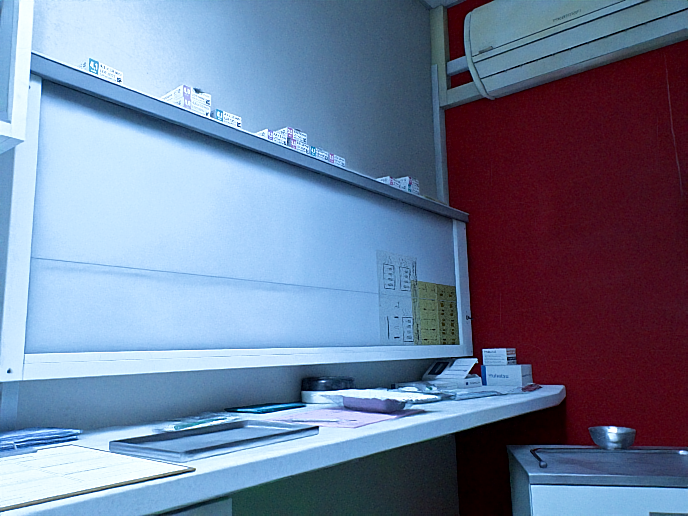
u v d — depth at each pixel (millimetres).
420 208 1886
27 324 894
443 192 2224
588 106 1959
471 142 2224
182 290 1125
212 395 1291
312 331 1409
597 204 1904
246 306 1250
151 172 1101
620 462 1295
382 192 1683
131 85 1221
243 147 1286
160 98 1105
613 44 1819
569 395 1893
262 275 1298
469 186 2208
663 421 1719
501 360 1943
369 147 1908
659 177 1798
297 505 1458
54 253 939
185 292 1130
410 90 2173
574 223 1944
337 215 1543
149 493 616
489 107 2193
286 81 1616
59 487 585
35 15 1079
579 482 1182
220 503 705
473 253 2166
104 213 1016
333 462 853
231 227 1243
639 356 1777
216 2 1442
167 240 1111
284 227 1374
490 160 2165
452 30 2336
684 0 1661
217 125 1212
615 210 1867
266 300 1299
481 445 2064
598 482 1177
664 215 1777
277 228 1355
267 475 749
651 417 1739
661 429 1720
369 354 1559
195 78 1359
